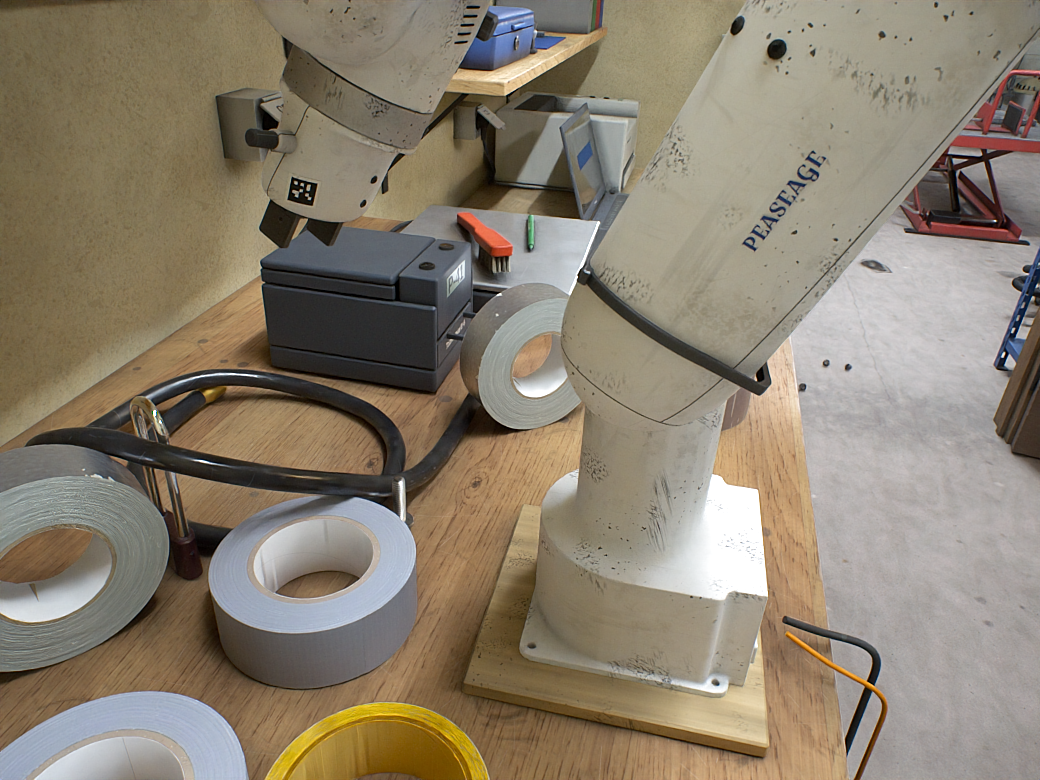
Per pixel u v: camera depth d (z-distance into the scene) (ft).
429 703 1.557
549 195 6.565
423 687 1.590
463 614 1.766
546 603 1.647
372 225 4.153
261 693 1.564
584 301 1.007
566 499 1.680
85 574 1.647
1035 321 7.822
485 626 1.686
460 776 1.299
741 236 0.861
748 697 1.550
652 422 1.049
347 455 2.294
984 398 8.869
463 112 5.750
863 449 7.854
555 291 2.325
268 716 1.518
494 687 1.550
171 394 2.372
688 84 7.187
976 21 0.720
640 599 1.478
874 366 9.469
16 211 2.215
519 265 3.269
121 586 1.627
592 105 7.165
